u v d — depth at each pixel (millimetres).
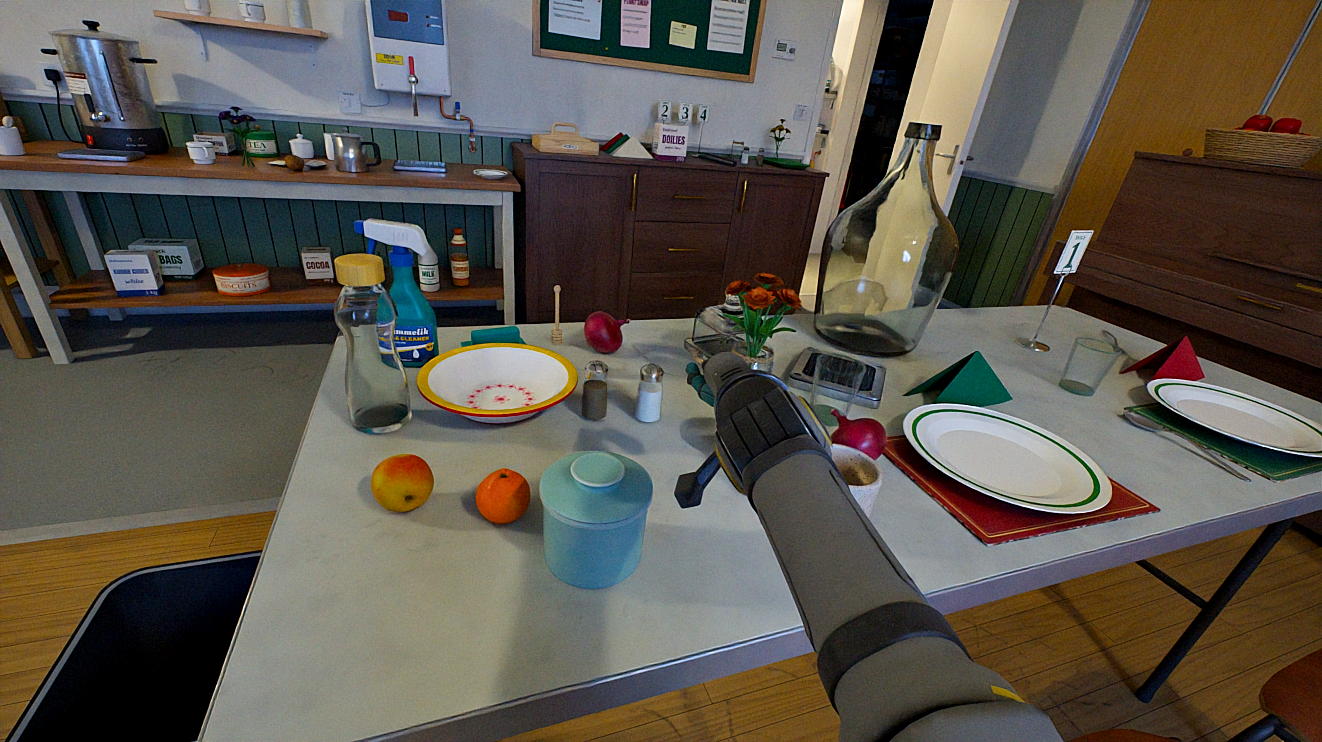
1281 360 1952
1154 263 2127
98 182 1962
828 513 269
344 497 609
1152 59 2580
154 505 1560
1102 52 2728
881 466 767
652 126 3021
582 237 2704
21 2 2065
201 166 2062
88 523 1477
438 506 611
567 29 2668
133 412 1935
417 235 804
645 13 2746
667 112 2875
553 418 794
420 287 2630
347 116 2531
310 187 2178
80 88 2002
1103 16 2713
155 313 2640
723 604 530
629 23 2742
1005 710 171
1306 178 1866
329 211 2697
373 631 469
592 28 2700
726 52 2958
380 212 2772
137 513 1527
